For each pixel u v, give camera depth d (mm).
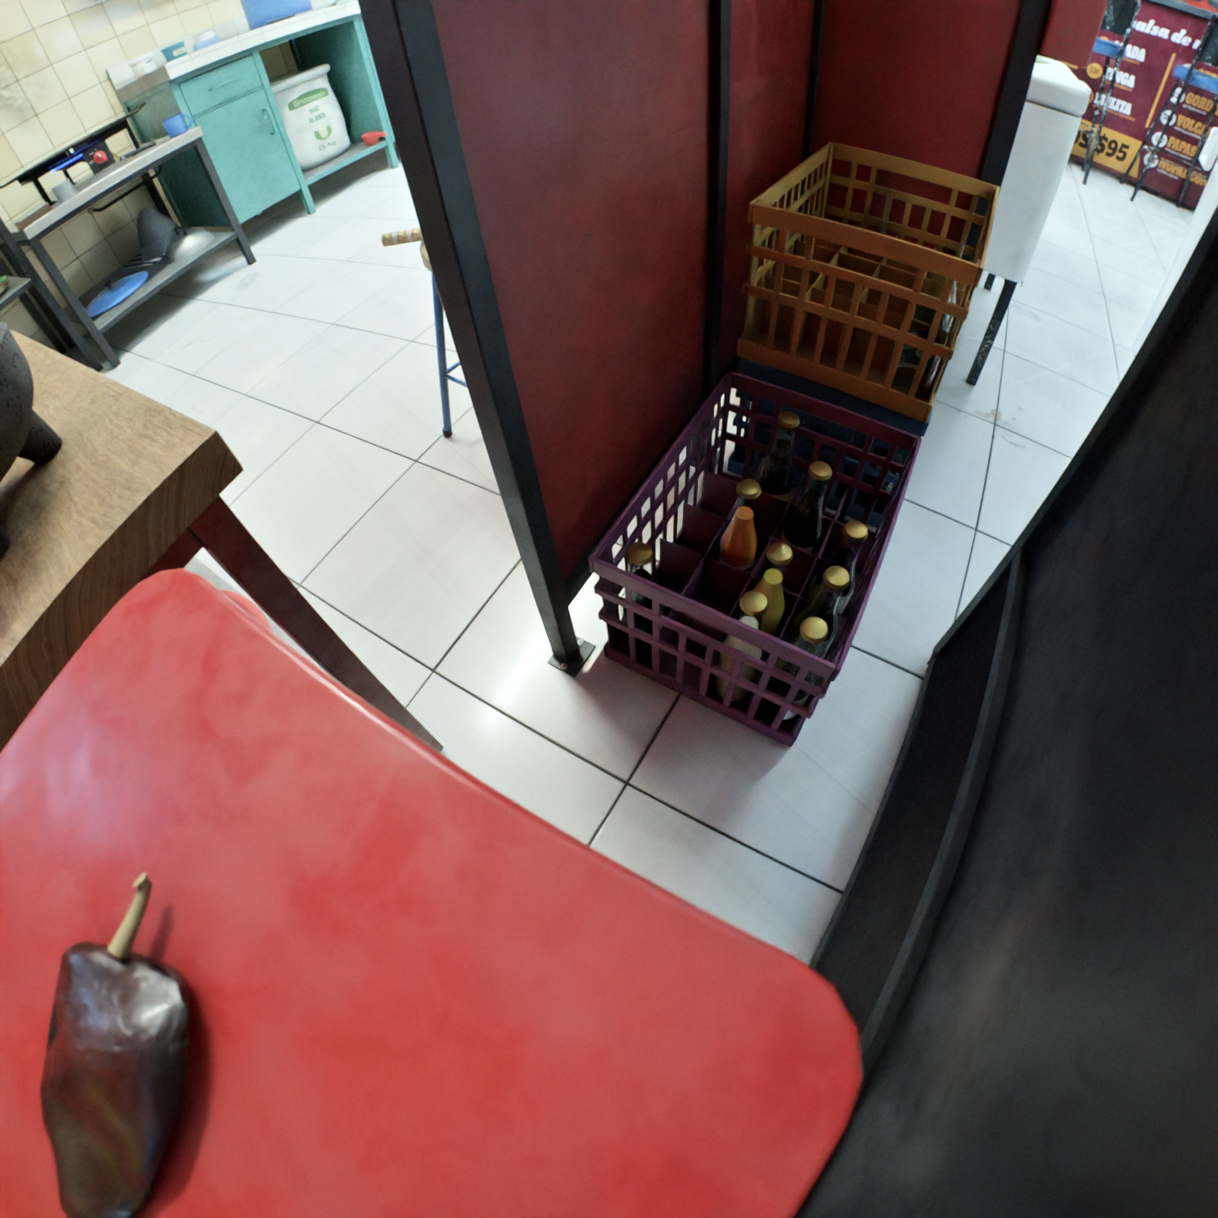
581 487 701
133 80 1501
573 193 441
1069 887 235
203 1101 113
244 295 1768
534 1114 114
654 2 385
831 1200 248
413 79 252
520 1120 113
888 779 733
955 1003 282
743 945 134
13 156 1300
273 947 139
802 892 668
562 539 715
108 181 1283
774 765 763
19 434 297
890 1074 299
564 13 320
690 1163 104
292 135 1995
